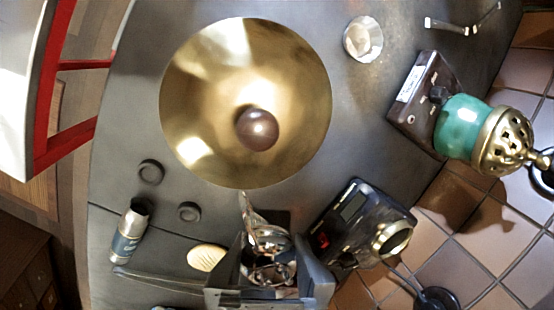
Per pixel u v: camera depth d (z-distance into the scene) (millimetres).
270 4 163
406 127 213
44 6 98
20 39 101
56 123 870
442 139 212
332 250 240
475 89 257
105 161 194
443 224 276
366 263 277
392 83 222
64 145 219
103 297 305
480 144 160
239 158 131
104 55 809
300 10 170
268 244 198
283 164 146
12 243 878
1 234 852
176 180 223
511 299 140
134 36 151
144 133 192
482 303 169
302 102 124
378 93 225
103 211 220
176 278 296
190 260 271
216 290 135
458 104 192
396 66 213
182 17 154
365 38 192
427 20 188
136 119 184
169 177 219
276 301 127
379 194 235
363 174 277
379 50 186
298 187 261
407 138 266
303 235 308
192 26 159
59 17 121
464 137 184
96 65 574
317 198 277
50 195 1037
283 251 200
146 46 157
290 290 291
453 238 251
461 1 185
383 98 229
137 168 195
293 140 134
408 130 217
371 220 226
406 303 267
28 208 1030
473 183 254
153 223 243
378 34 181
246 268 197
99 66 596
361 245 247
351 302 363
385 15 183
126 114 179
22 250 904
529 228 155
